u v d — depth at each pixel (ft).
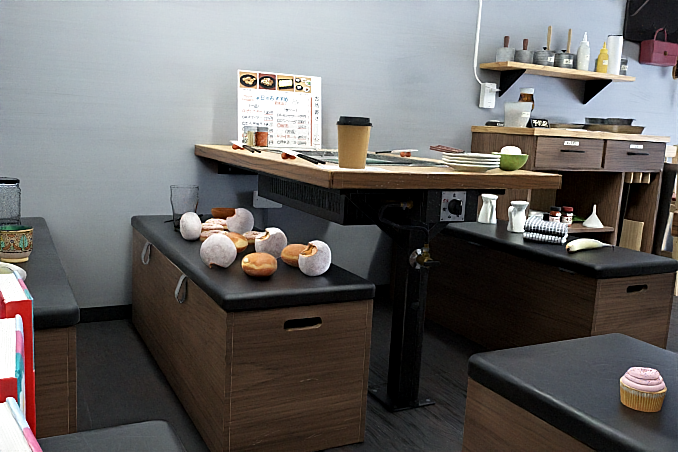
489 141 10.032
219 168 8.506
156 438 2.501
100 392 6.105
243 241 5.896
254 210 8.887
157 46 7.945
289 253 5.471
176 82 8.121
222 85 8.398
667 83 12.378
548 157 9.370
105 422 5.521
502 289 7.673
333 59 9.066
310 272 5.205
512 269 7.514
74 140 7.682
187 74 8.168
